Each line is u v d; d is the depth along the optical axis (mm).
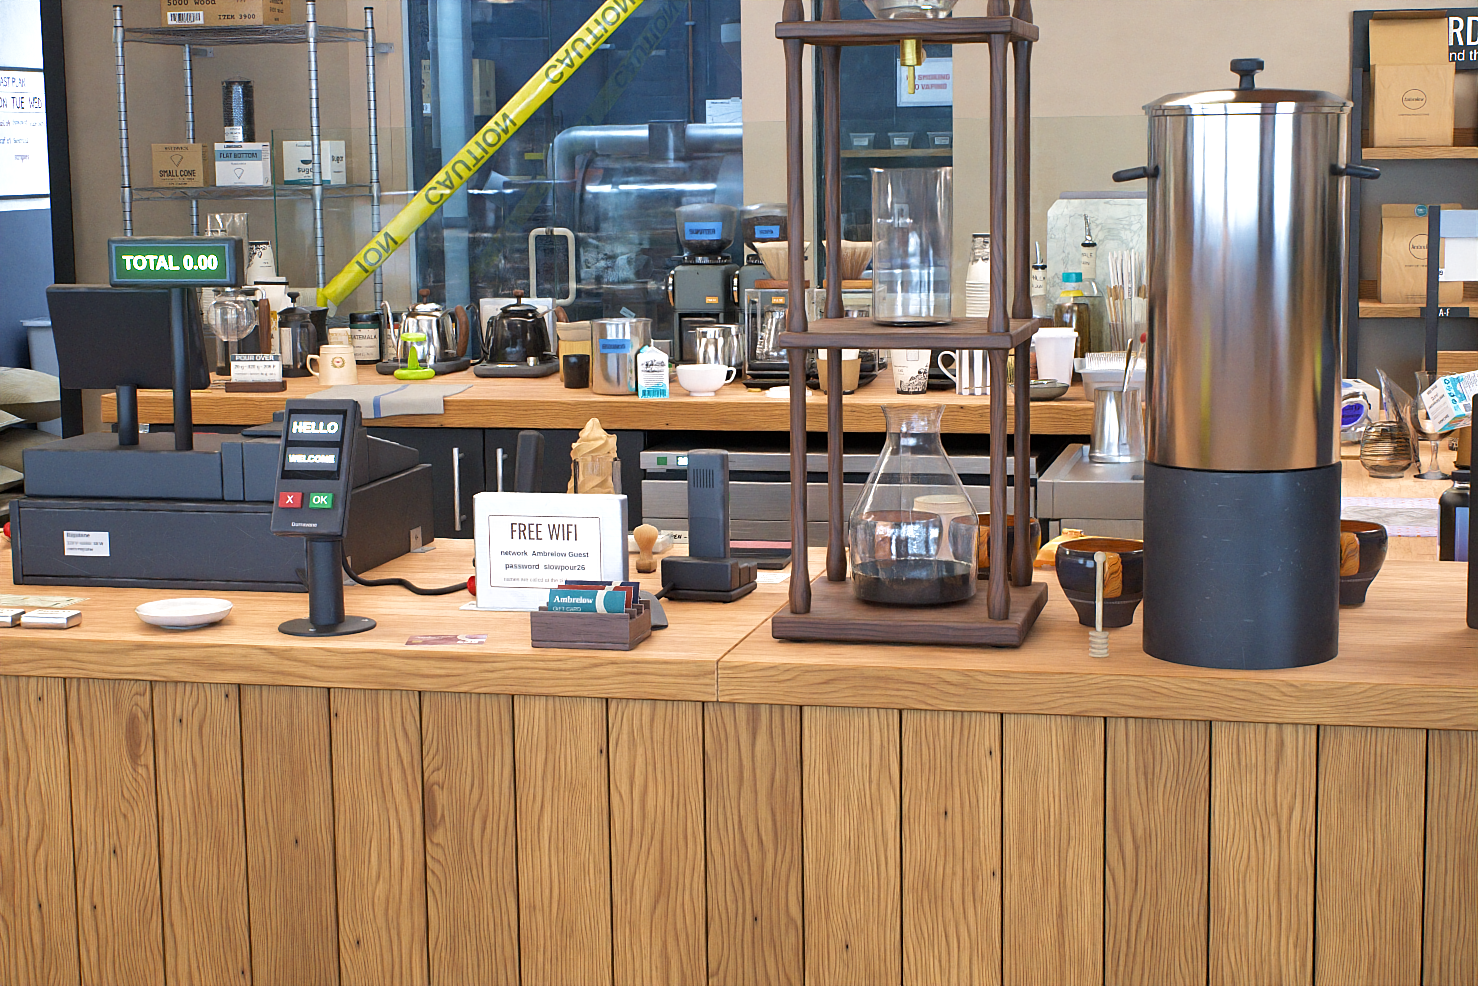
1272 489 2511
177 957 2831
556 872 2712
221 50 7540
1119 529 4211
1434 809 2489
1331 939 2530
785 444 4999
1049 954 2599
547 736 2693
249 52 7521
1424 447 4719
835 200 2849
